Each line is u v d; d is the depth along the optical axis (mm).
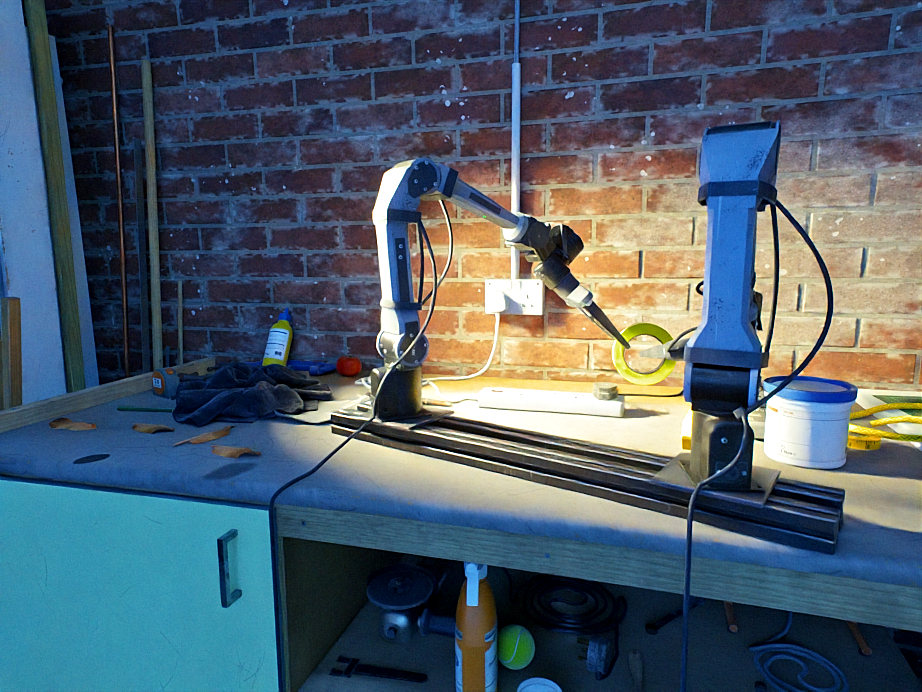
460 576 1302
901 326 1329
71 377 1654
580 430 1140
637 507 807
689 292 1440
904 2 1241
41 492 1018
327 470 953
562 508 806
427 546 852
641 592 1238
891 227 1305
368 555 1218
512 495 849
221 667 969
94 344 1870
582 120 1446
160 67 1742
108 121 1825
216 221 1773
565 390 1453
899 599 691
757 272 1389
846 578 703
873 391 1343
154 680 1014
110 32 1751
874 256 1323
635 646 1076
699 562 747
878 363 1352
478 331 1601
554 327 1541
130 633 1013
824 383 995
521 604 1200
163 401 1397
